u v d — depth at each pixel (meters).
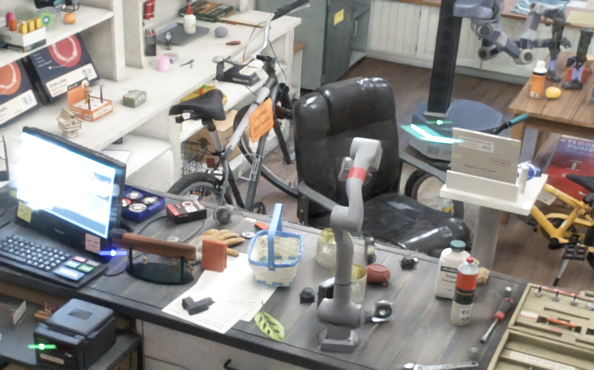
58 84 4.366
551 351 2.775
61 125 4.036
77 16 4.358
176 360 2.963
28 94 4.222
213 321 2.848
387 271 3.057
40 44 3.984
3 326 2.974
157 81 4.658
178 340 2.919
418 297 3.005
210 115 3.935
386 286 3.028
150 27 5.300
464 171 3.139
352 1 6.616
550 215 4.623
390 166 4.253
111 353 2.879
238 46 5.144
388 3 7.040
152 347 2.978
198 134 5.362
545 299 2.973
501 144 2.997
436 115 5.798
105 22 4.514
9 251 3.095
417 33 7.060
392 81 6.930
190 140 5.406
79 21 4.298
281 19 5.579
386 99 4.159
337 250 2.593
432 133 5.690
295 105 3.949
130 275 3.046
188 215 3.340
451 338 2.823
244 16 5.600
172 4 5.450
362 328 2.849
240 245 3.234
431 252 3.931
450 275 2.950
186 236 3.271
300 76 6.488
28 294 3.131
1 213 3.357
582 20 6.632
